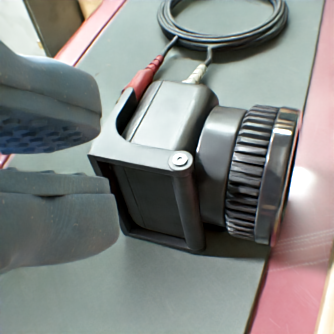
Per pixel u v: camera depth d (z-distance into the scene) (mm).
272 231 154
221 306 177
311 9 301
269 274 185
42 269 202
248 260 188
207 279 186
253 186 153
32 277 200
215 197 160
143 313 181
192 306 179
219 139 159
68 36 1776
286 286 180
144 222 192
